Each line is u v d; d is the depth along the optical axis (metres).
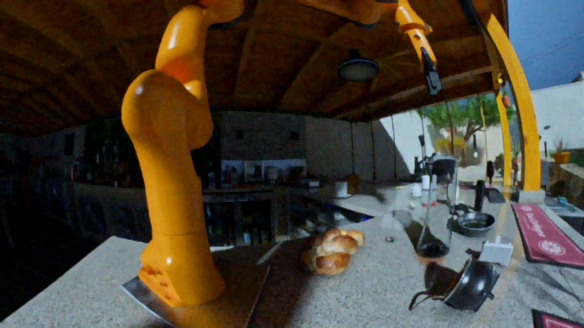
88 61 0.572
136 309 0.103
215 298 0.227
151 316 0.112
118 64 1.155
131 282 0.163
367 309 0.198
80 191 0.930
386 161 4.080
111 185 1.362
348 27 1.280
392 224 0.606
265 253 0.468
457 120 3.621
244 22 1.249
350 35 1.634
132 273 0.203
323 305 0.235
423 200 0.872
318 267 0.337
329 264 0.328
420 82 1.559
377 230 0.576
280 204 2.152
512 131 1.879
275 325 0.185
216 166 2.626
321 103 3.263
